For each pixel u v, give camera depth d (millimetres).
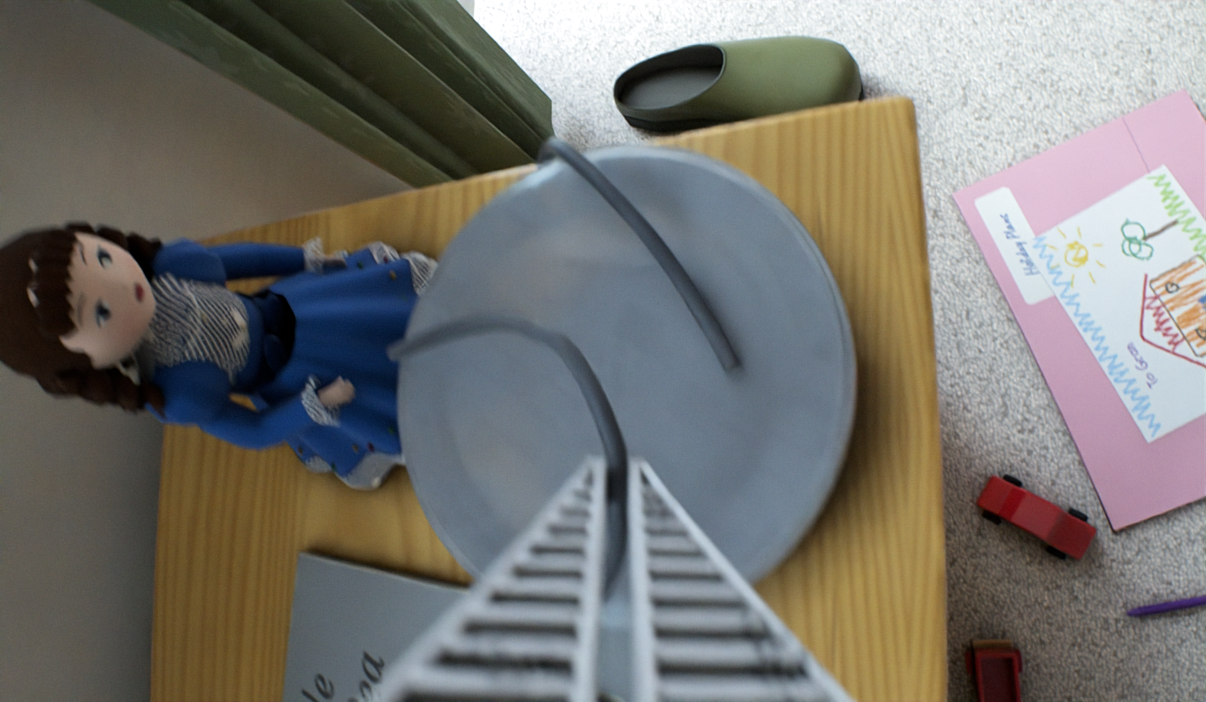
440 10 655
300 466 384
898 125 271
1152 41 609
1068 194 626
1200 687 534
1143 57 612
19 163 395
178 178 499
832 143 282
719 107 731
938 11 704
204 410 270
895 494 256
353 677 341
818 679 90
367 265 347
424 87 580
